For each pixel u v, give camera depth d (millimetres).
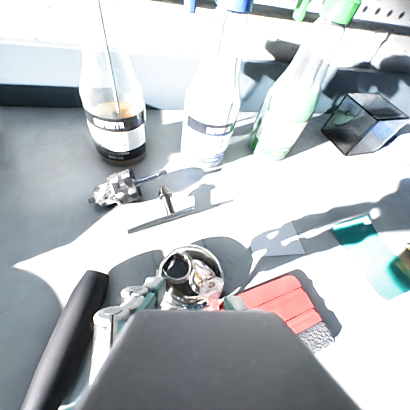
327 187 343
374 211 328
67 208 255
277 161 362
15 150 292
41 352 177
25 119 329
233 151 359
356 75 415
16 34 289
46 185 268
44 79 320
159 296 135
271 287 229
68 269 217
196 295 201
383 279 262
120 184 240
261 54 371
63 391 153
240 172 333
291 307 220
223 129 270
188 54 337
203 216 277
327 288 246
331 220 305
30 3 268
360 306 240
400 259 285
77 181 279
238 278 237
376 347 218
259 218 287
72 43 301
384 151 429
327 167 372
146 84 354
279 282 234
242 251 257
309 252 270
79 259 224
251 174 333
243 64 357
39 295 200
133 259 232
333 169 372
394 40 396
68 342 162
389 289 253
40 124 328
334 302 238
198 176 315
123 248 237
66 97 346
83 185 277
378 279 262
